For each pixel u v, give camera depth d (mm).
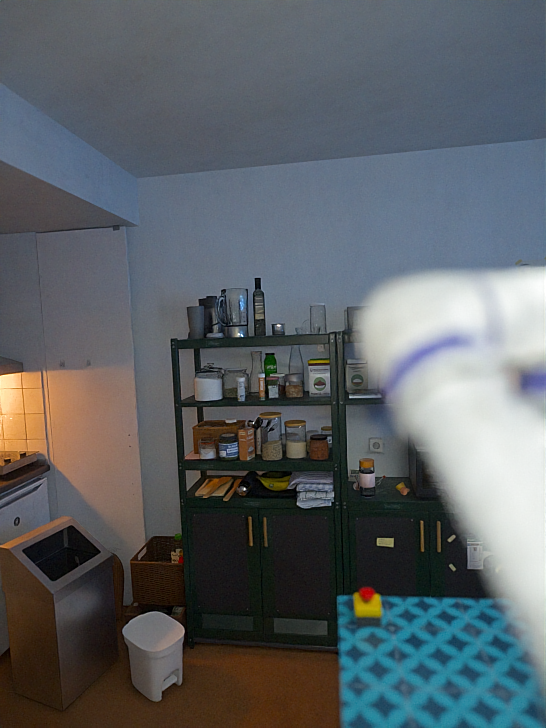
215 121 1922
